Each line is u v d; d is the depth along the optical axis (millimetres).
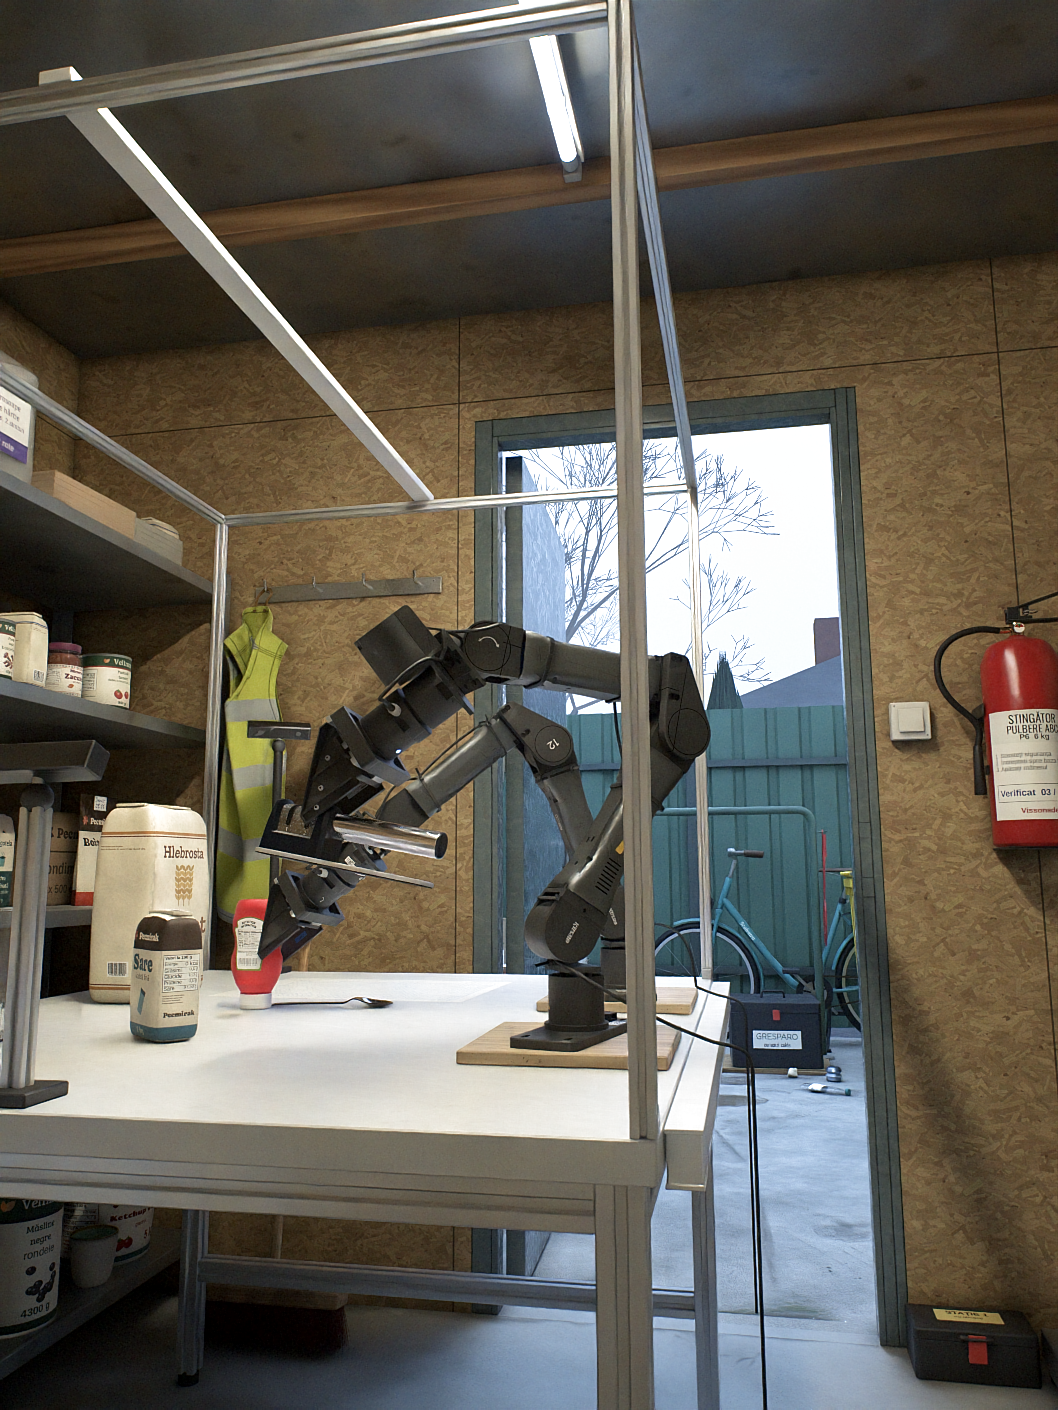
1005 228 2292
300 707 2564
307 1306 2084
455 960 2392
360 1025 1337
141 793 2613
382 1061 1081
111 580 2417
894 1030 2187
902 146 1942
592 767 6439
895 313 2425
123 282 2483
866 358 2422
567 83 1768
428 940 2411
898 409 2389
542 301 2575
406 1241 2316
